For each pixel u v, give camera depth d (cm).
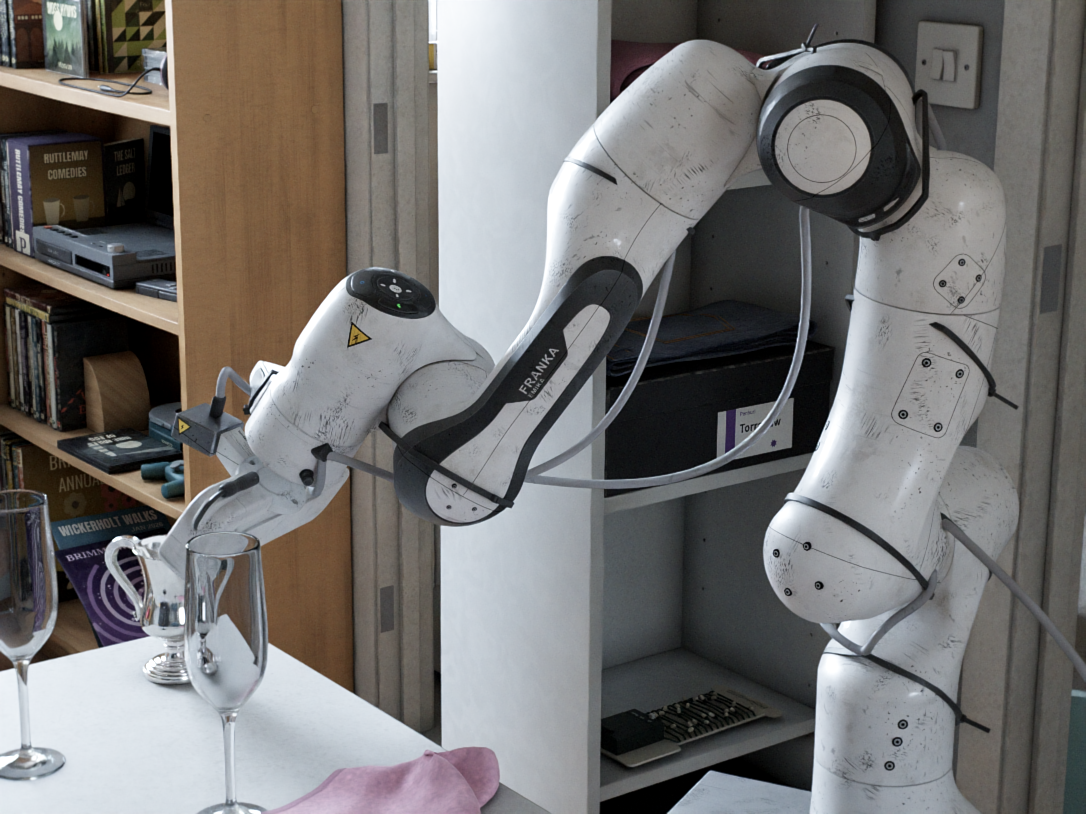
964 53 223.9
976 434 231.9
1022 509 228.1
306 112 319.2
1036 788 238.0
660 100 157.9
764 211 248.1
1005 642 232.1
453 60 230.0
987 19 221.9
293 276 323.9
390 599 341.7
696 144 157.6
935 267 155.7
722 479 234.2
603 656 265.4
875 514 158.4
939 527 162.6
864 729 167.1
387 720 174.7
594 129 162.2
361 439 171.5
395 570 341.1
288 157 318.9
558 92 215.9
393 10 318.3
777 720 250.8
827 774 170.6
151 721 174.3
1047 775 238.6
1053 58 215.7
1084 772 308.9
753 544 258.7
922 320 156.9
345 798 159.9
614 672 264.6
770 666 259.6
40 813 158.1
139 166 377.4
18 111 374.6
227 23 308.2
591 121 212.3
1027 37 216.6
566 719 231.7
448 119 232.5
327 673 343.6
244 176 315.2
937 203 155.0
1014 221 221.5
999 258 157.6
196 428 175.8
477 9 225.0
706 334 234.3
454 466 162.5
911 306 156.8
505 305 229.1
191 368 316.7
